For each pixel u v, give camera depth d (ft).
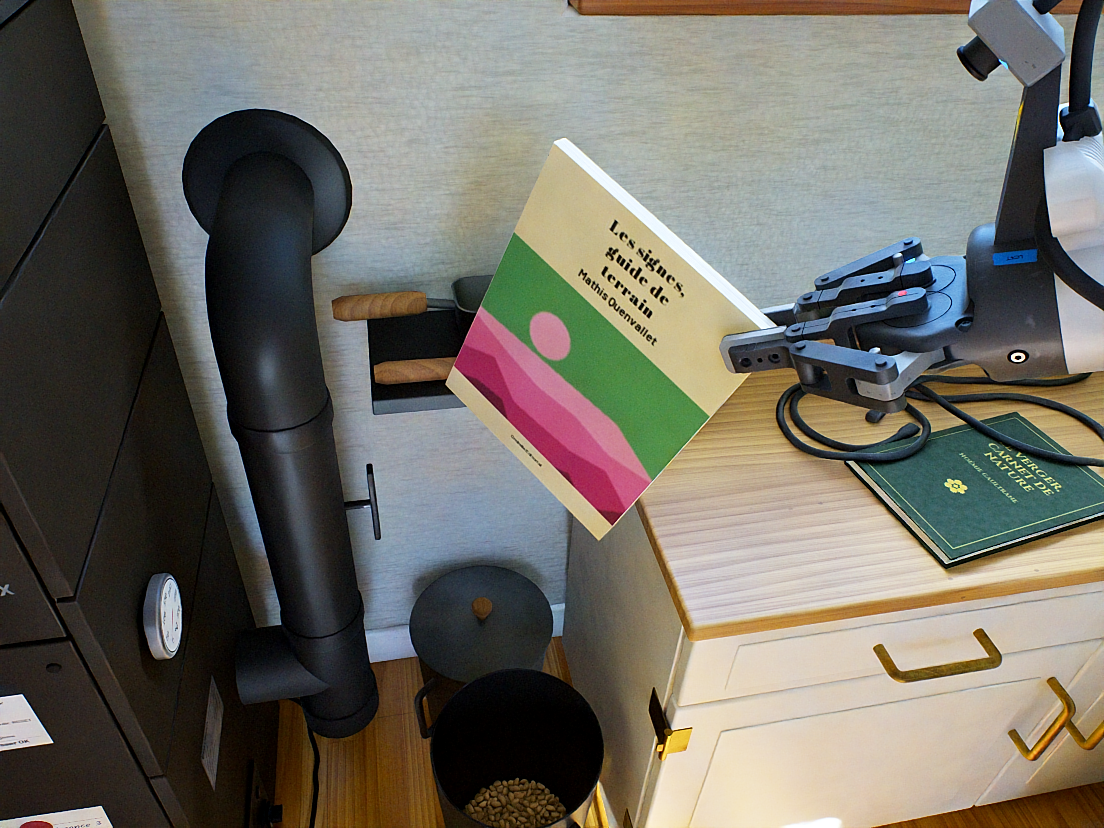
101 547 1.694
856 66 2.597
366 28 2.248
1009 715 2.843
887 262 1.452
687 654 2.244
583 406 1.834
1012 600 2.367
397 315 2.609
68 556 1.526
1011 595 2.347
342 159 2.458
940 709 2.705
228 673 2.714
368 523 3.443
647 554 2.510
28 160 1.513
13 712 1.706
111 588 1.729
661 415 1.697
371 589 3.709
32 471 1.410
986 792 3.303
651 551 2.465
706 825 2.924
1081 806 3.592
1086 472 2.555
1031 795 3.419
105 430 1.781
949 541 2.298
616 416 1.782
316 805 3.436
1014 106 2.800
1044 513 2.403
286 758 3.605
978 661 2.321
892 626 2.306
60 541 1.497
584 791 3.121
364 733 3.712
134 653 1.832
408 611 3.859
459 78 2.380
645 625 2.604
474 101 2.430
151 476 2.078
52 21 1.695
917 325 1.243
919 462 2.557
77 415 1.632
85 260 1.756
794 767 2.764
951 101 2.741
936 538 2.305
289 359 2.050
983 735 2.907
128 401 1.953
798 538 2.348
